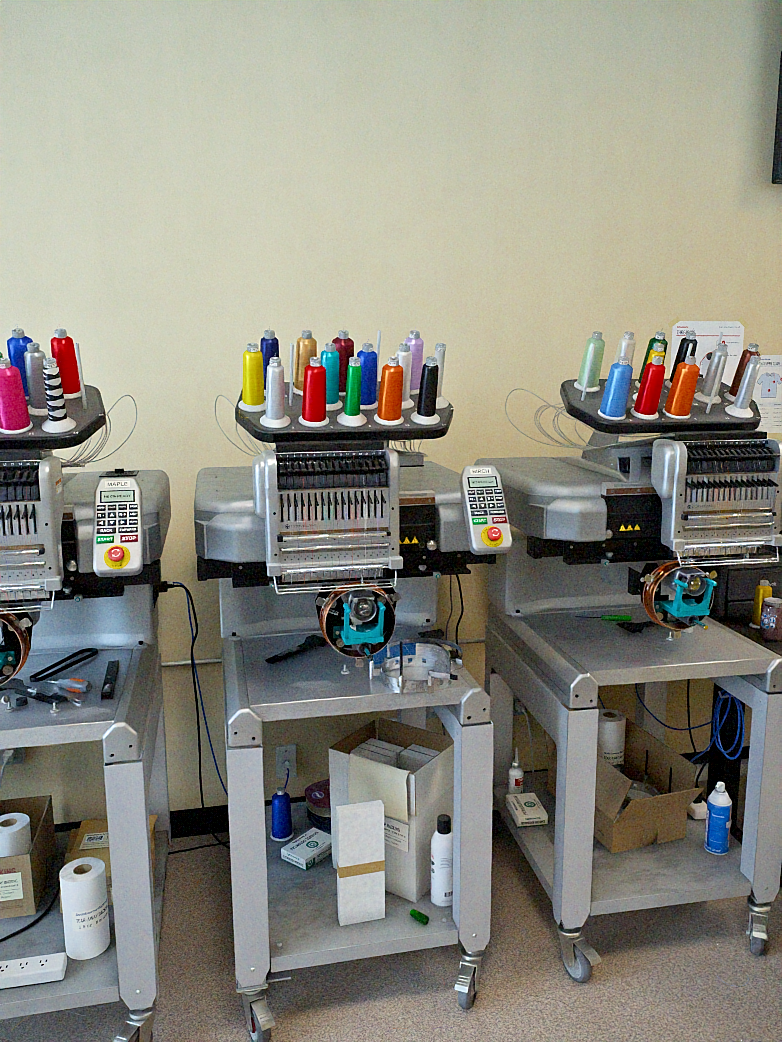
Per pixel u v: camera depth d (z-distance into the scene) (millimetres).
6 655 1755
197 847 2759
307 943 2003
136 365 2539
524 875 2611
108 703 1869
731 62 2772
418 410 1908
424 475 2219
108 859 2196
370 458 1817
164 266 2508
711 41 2745
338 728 2884
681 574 2060
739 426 2075
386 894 2186
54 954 1921
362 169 2581
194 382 2584
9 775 2672
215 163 2489
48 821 2313
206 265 2533
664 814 2401
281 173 2533
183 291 2531
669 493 1957
